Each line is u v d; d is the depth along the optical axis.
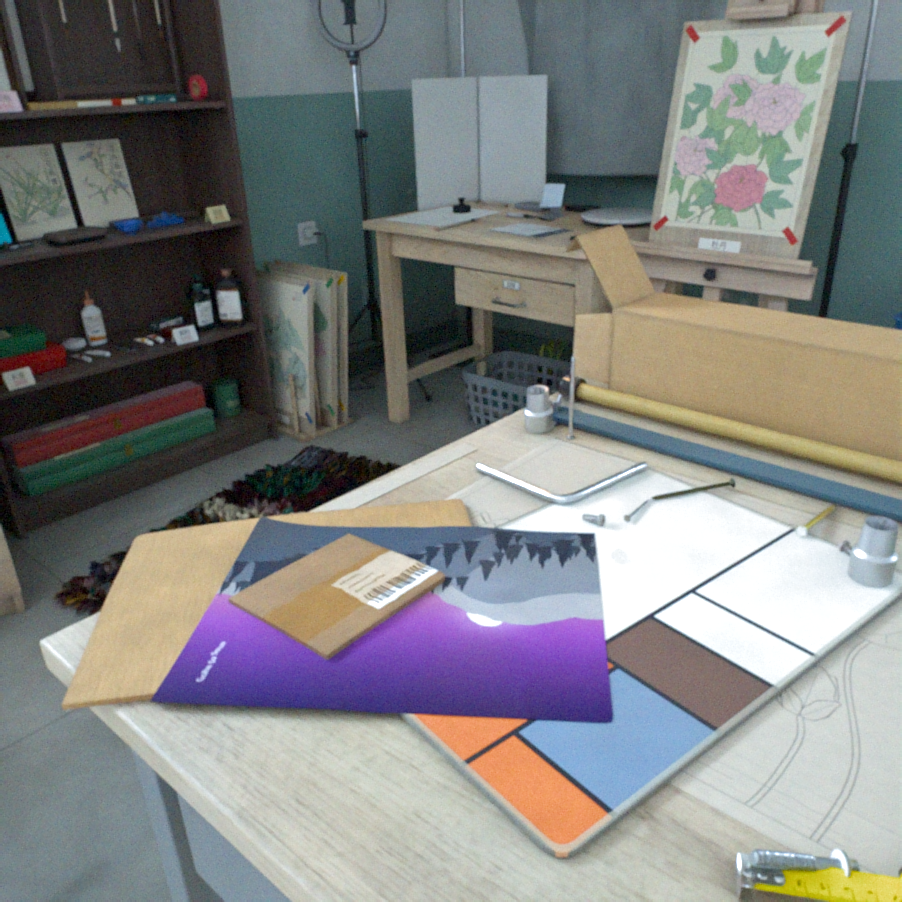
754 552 0.632
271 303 2.849
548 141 2.967
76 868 1.343
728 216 2.025
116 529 2.358
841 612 0.560
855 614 0.557
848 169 2.392
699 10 2.482
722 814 0.417
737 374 0.845
